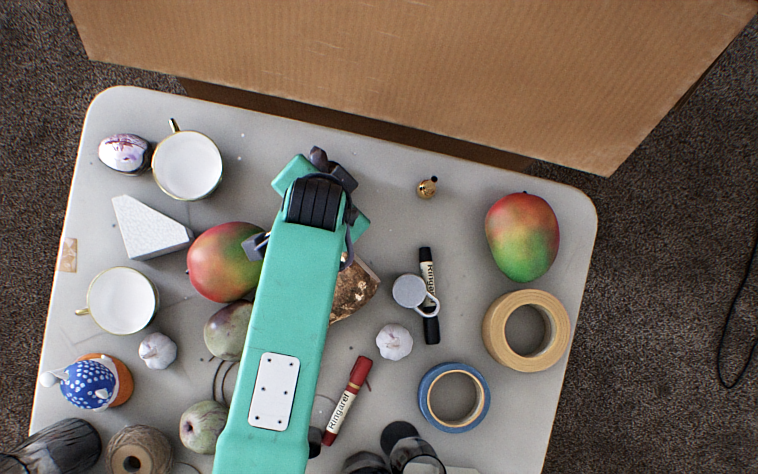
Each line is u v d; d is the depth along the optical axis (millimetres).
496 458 915
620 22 497
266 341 520
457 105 635
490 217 827
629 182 1637
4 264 1547
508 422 911
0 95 1507
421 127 679
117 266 797
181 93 1537
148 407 873
